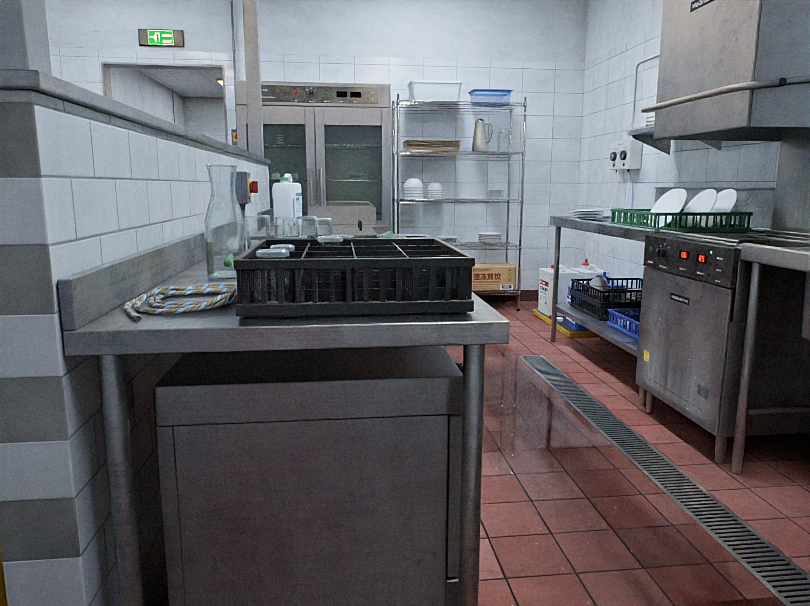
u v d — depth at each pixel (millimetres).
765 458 2505
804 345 2359
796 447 2612
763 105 2167
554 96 5610
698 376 2492
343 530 1171
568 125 5674
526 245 5832
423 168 5585
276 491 1140
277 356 1271
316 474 1144
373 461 1153
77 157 1004
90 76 5117
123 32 5087
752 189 3296
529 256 5855
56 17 5007
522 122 5617
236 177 2469
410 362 1232
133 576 1047
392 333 994
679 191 3101
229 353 1293
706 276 2419
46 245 897
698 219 3074
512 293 5902
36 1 916
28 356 922
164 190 1508
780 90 2164
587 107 5547
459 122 5549
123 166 1220
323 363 1222
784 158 2866
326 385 1115
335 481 1151
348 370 1177
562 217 4037
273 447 1124
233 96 5279
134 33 5098
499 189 5704
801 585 1704
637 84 4624
